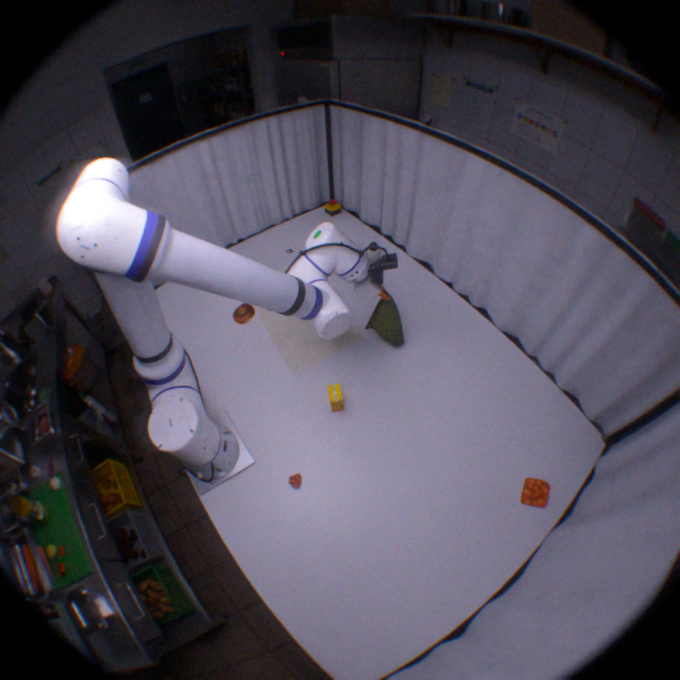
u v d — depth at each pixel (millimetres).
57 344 1239
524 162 1329
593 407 905
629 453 658
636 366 680
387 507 842
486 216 976
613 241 581
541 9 491
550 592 457
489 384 1061
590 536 512
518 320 1106
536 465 870
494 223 967
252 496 868
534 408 991
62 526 688
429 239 1326
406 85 1443
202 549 1414
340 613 651
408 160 1133
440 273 1348
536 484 816
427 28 1142
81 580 585
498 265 1060
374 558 752
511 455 902
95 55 755
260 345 1192
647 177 752
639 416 709
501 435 947
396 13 1179
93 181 327
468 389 1055
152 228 381
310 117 1283
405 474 899
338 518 828
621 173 872
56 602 450
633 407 738
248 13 1098
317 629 618
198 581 1291
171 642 648
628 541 356
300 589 698
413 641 578
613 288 673
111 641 458
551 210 741
